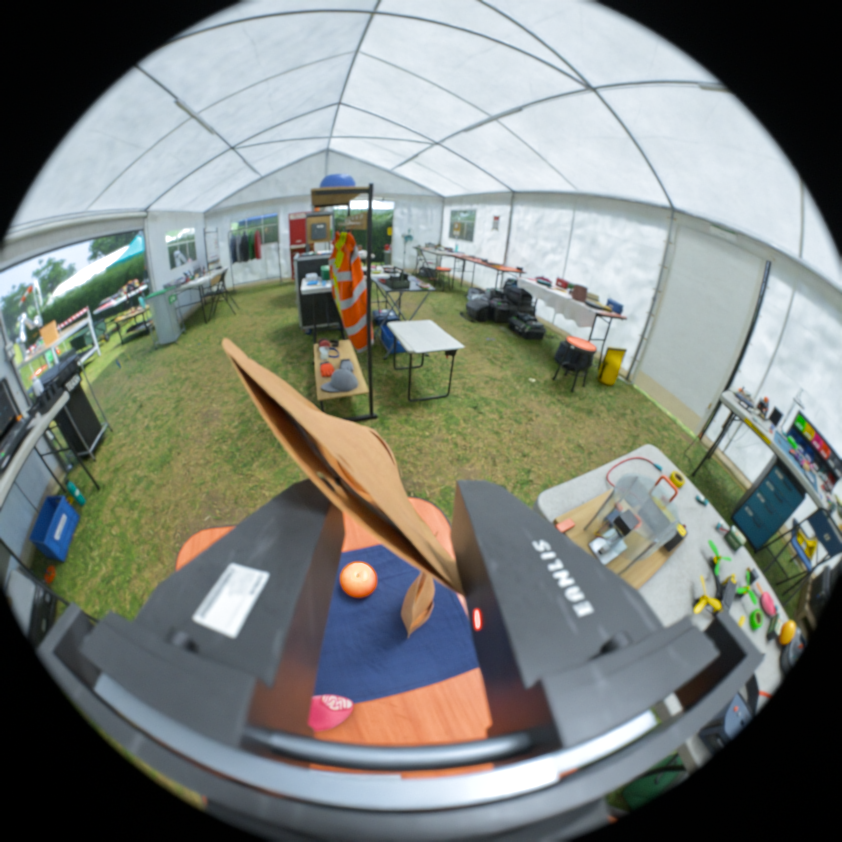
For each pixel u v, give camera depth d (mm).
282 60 856
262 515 70
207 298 5204
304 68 1126
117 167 820
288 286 5663
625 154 1404
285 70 1035
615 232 2442
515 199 3864
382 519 102
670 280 1996
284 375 2462
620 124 1024
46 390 659
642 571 434
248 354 2811
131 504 1154
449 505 1481
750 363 1331
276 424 78
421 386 2418
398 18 597
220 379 2348
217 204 4308
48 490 847
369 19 588
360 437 147
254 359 2714
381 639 370
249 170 3537
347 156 4739
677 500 598
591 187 2407
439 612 416
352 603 418
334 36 749
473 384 2500
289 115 2117
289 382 2368
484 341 3346
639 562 453
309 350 2900
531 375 2697
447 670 332
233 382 2337
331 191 1100
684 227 1586
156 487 1308
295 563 55
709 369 1805
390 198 5671
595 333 3221
